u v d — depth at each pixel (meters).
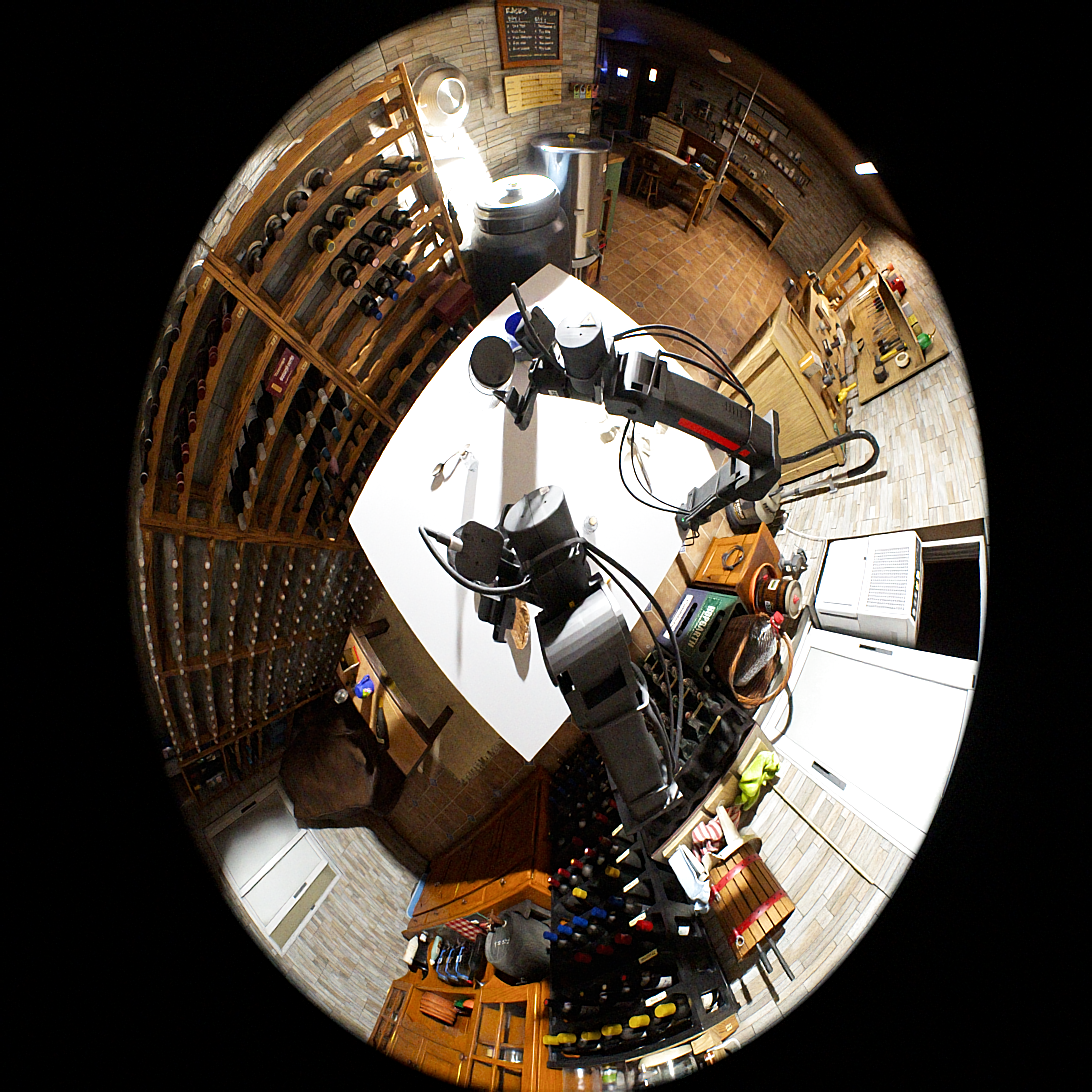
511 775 1.472
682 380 0.255
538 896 0.624
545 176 0.608
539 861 0.780
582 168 0.545
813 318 0.773
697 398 0.250
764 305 1.728
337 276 0.366
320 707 1.404
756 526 1.356
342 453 0.984
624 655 0.164
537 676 0.647
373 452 0.998
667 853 0.486
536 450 0.679
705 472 0.678
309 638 0.958
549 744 1.489
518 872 0.752
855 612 0.432
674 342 1.651
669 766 0.175
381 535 0.667
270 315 0.199
